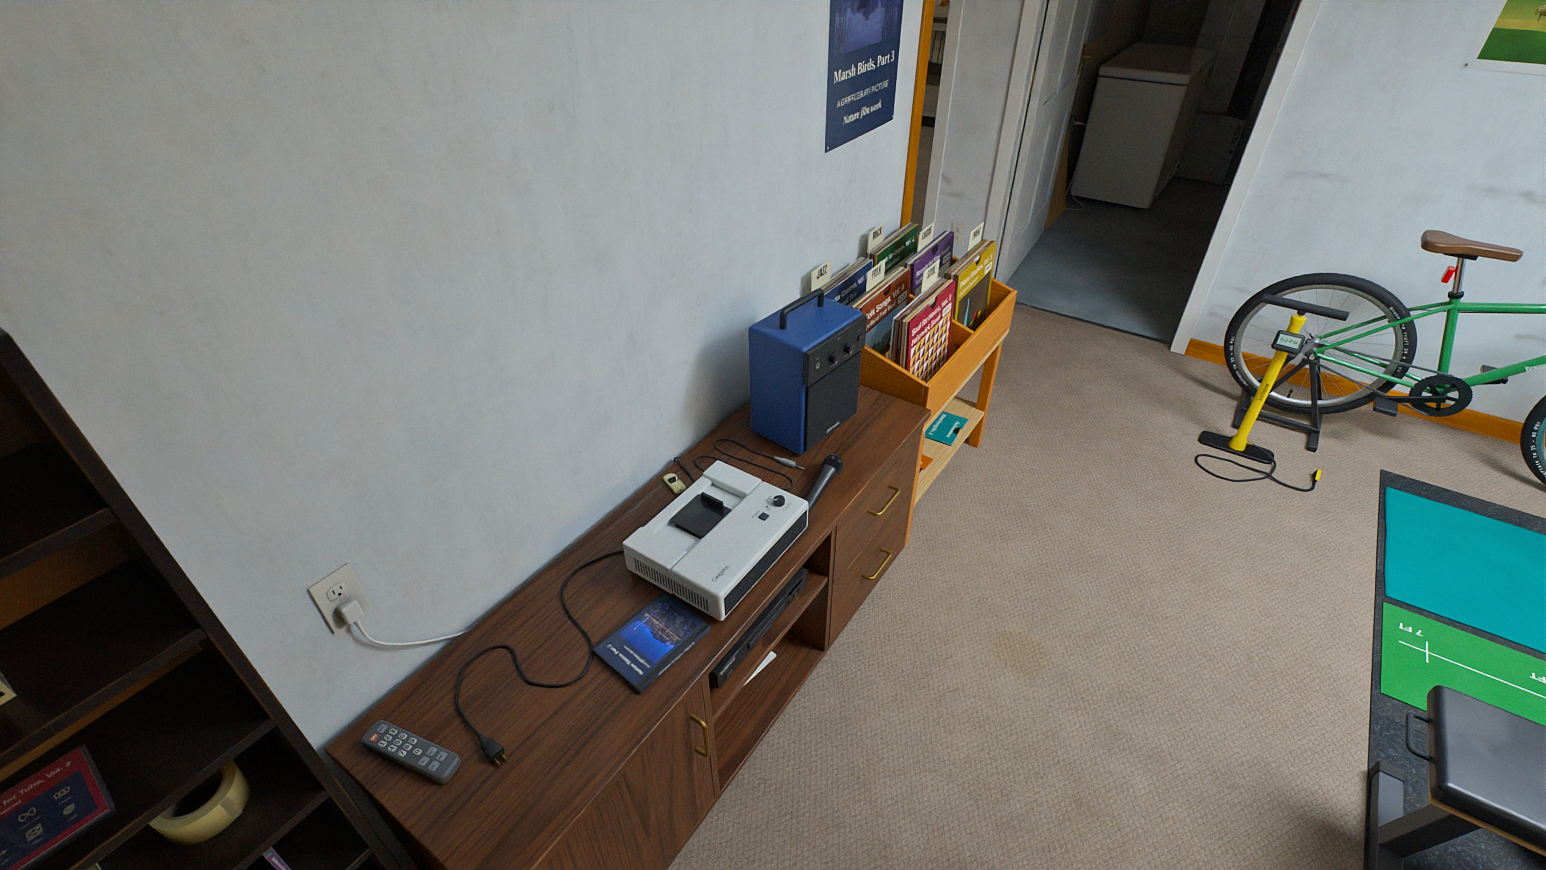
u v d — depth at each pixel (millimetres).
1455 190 2622
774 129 1806
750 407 2073
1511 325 2723
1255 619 2226
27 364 639
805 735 1944
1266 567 2391
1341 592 2305
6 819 850
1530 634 2159
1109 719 1971
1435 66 2492
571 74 1261
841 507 1743
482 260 1240
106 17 763
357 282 1076
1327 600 2281
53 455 797
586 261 1438
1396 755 1876
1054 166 4253
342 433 1138
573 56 1252
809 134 1944
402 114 1047
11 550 682
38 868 817
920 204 5024
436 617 1431
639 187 1489
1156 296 3907
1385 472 2749
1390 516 2556
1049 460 2836
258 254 956
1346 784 1824
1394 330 2665
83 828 848
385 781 1227
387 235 1090
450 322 1230
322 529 1165
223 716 963
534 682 1368
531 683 1368
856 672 2095
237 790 1044
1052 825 1754
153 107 818
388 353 1156
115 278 842
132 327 871
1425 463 2796
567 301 1432
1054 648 2152
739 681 1621
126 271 848
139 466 926
